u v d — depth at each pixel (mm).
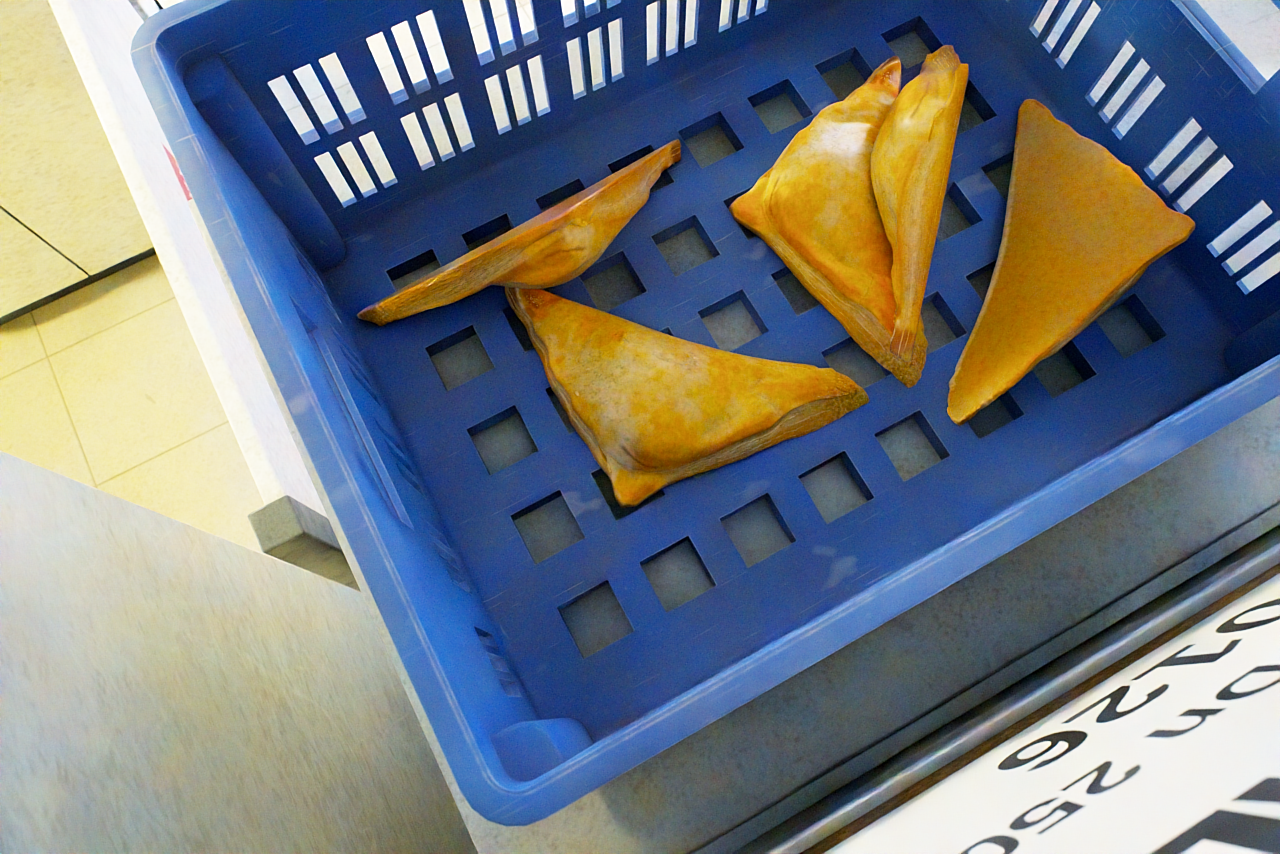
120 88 1021
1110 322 466
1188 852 139
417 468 432
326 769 634
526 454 449
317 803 590
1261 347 416
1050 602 425
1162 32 404
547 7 401
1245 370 431
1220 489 440
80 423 1779
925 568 261
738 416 426
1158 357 447
